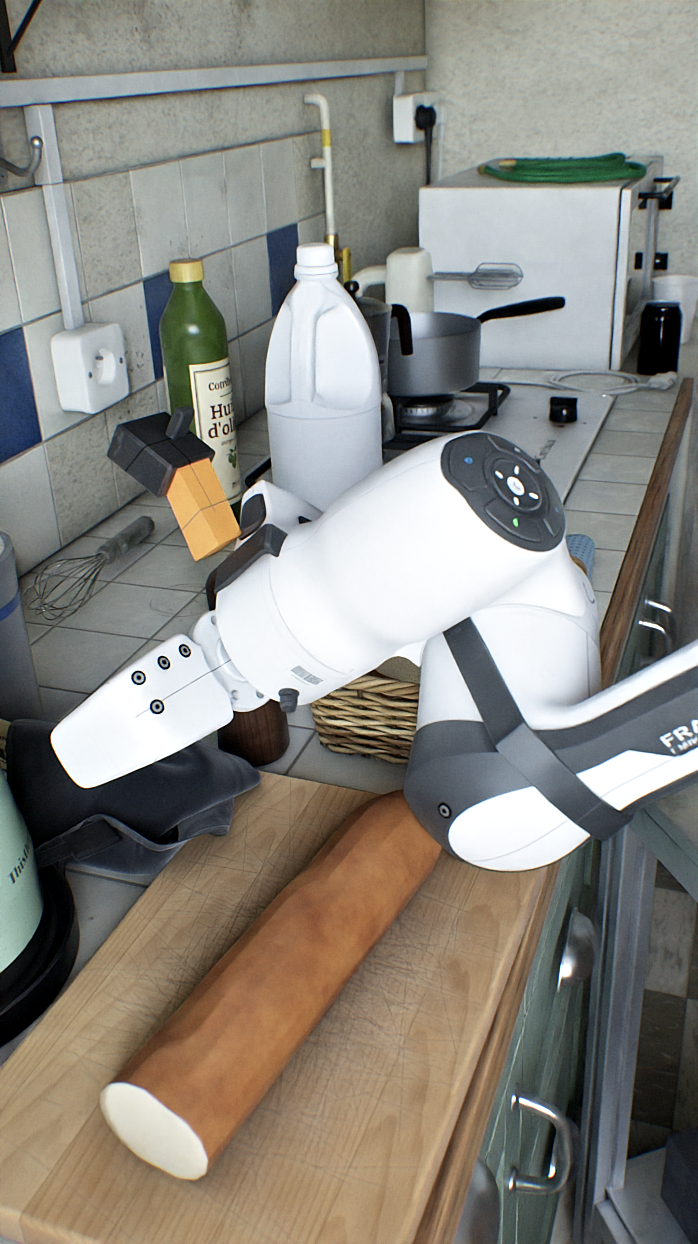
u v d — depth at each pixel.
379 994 0.585
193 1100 0.479
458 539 0.505
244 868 0.681
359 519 0.532
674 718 0.479
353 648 0.567
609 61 2.092
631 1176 1.309
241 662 0.590
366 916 0.586
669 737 0.485
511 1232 0.914
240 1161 0.500
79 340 1.116
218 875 0.676
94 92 1.142
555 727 0.509
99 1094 0.536
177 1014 0.526
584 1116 1.269
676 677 0.478
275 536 0.576
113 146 1.207
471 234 1.758
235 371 1.537
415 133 2.011
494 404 1.526
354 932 0.576
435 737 0.534
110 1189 0.490
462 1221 0.598
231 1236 0.468
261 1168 0.496
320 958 0.556
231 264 1.488
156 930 0.636
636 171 1.763
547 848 0.530
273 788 0.755
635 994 1.154
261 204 1.554
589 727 0.496
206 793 0.709
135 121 1.242
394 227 2.135
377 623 0.544
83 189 1.151
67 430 1.176
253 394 1.602
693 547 2.456
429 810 0.535
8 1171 0.500
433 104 2.077
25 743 0.750
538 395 1.618
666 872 2.011
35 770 0.742
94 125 1.169
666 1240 1.238
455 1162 0.518
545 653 0.549
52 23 1.084
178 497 0.614
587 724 0.498
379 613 0.539
